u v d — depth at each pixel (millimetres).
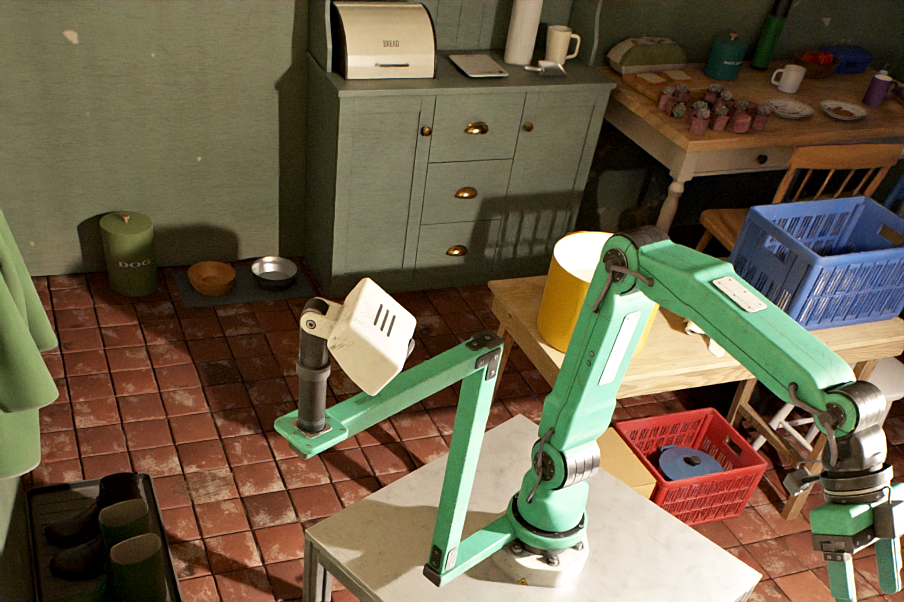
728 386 3158
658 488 2678
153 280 3542
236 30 3183
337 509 2776
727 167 3400
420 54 3156
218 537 2638
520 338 2278
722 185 4424
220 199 3598
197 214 3610
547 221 3738
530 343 2232
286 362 3320
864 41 4122
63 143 3256
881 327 2384
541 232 3768
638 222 4408
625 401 3351
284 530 2686
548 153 3509
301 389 858
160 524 2631
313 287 3738
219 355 3309
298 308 3608
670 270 1027
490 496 1618
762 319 976
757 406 3211
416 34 3137
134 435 2934
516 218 3675
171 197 3526
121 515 2211
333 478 2878
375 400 947
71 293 3508
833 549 942
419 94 3144
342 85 3079
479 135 3345
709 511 2834
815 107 3587
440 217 3539
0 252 1583
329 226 3460
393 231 3521
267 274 3747
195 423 3010
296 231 3811
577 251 2205
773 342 951
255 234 3757
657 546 1565
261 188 3623
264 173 3582
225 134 3423
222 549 2605
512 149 3434
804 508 2998
